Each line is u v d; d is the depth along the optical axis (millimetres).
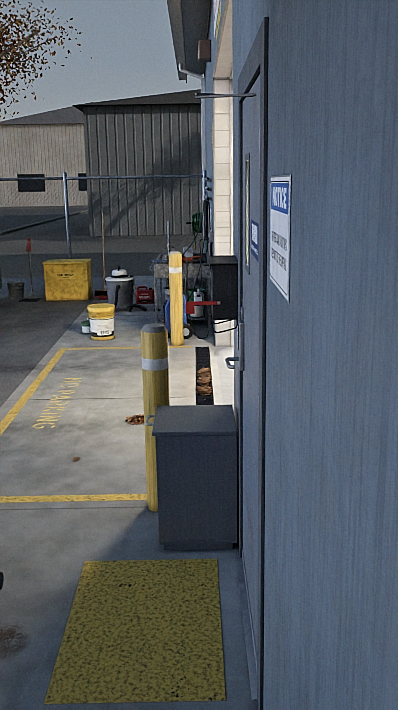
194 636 2705
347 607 924
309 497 1229
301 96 1239
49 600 2958
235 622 2790
